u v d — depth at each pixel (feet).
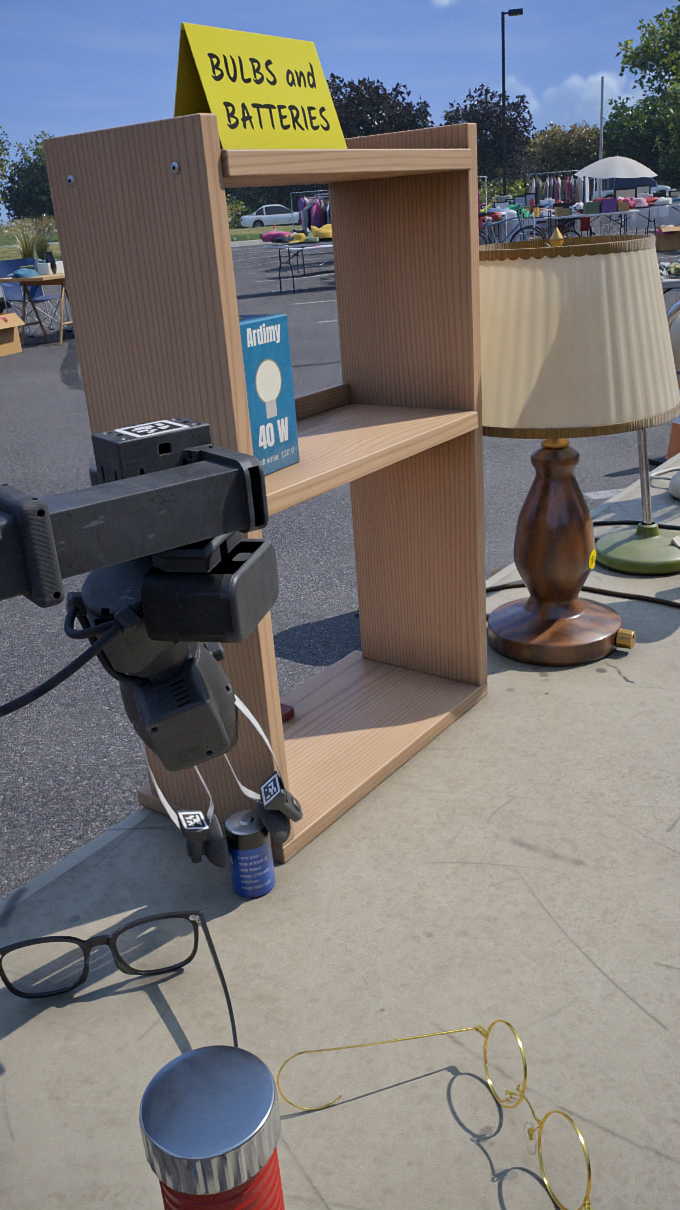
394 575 3.390
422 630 3.399
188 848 2.395
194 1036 2.063
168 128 1.986
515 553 3.615
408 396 3.109
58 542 1.408
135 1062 2.010
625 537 4.476
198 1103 1.161
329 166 2.245
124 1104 1.916
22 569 1.380
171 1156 1.102
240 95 2.248
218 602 1.654
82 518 1.421
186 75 2.202
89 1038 2.078
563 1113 1.664
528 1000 2.088
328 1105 1.874
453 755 3.033
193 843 2.341
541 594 3.609
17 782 7.808
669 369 3.183
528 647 3.547
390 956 2.240
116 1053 2.035
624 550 4.376
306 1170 1.755
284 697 3.365
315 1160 1.772
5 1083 1.984
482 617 3.258
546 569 3.515
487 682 3.372
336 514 14.052
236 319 2.105
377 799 2.838
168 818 2.826
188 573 1.684
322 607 10.789
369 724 3.145
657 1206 1.646
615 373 3.040
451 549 3.211
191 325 2.131
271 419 2.408
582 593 4.178
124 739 8.336
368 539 3.404
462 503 3.125
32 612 11.295
